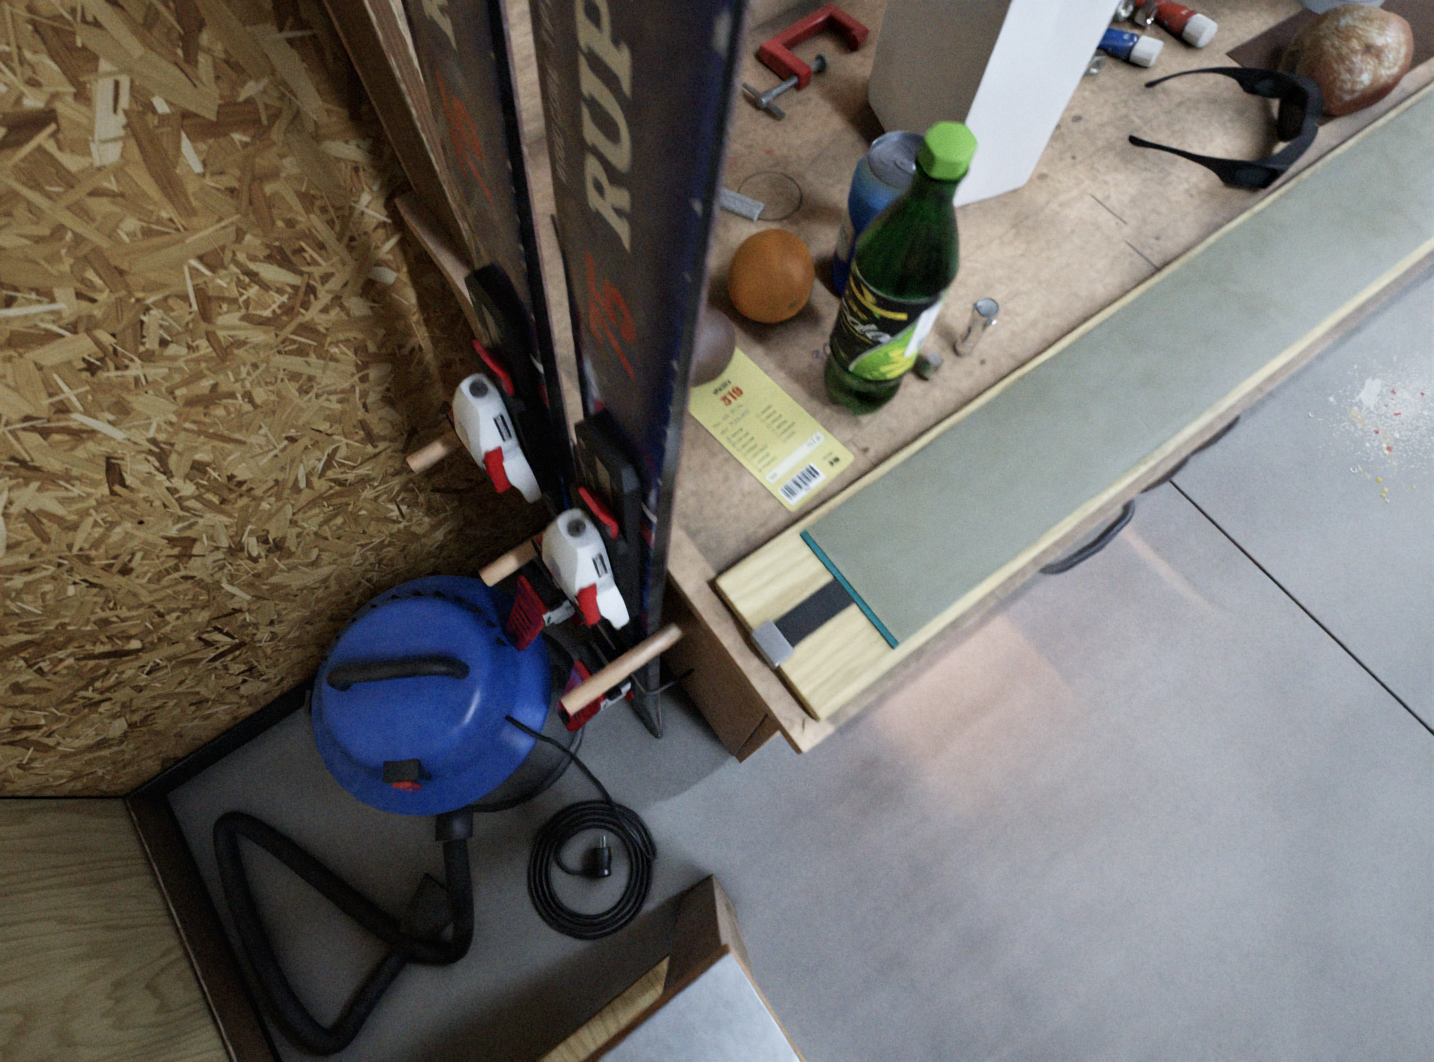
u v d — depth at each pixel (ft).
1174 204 2.057
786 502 1.731
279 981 3.872
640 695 3.107
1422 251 1.924
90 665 2.982
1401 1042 3.849
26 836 3.333
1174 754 4.365
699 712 4.452
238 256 1.997
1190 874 4.134
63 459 2.164
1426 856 4.167
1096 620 4.655
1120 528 2.118
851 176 2.094
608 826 4.223
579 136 0.788
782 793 4.287
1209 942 4.014
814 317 1.921
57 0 1.386
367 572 3.722
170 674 3.378
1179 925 4.043
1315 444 5.101
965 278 1.966
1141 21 2.283
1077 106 2.192
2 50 1.395
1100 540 2.101
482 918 4.055
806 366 1.868
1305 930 4.035
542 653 3.261
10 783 3.293
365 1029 3.869
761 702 1.620
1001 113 1.773
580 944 4.010
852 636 1.559
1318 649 4.589
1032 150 1.935
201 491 2.597
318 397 2.581
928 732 4.410
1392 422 5.163
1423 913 4.064
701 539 1.701
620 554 1.475
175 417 2.285
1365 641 4.607
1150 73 2.241
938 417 1.815
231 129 1.740
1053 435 1.720
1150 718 4.439
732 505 1.731
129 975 3.374
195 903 3.999
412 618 2.996
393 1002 3.913
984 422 1.732
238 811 4.252
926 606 1.573
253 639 3.571
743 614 1.577
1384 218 1.951
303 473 2.845
